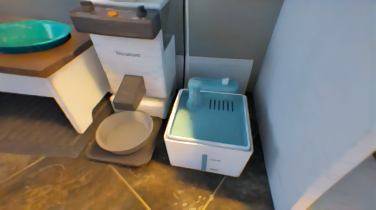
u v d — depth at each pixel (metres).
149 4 0.433
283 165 0.381
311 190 0.295
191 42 0.629
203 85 0.524
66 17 0.663
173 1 0.559
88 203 0.428
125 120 0.590
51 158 0.517
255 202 0.422
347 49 0.248
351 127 0.224
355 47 0.236
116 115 0.569
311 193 0.300
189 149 0.409
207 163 0.437
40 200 0.440
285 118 0.392
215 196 0.430
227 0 0.533
